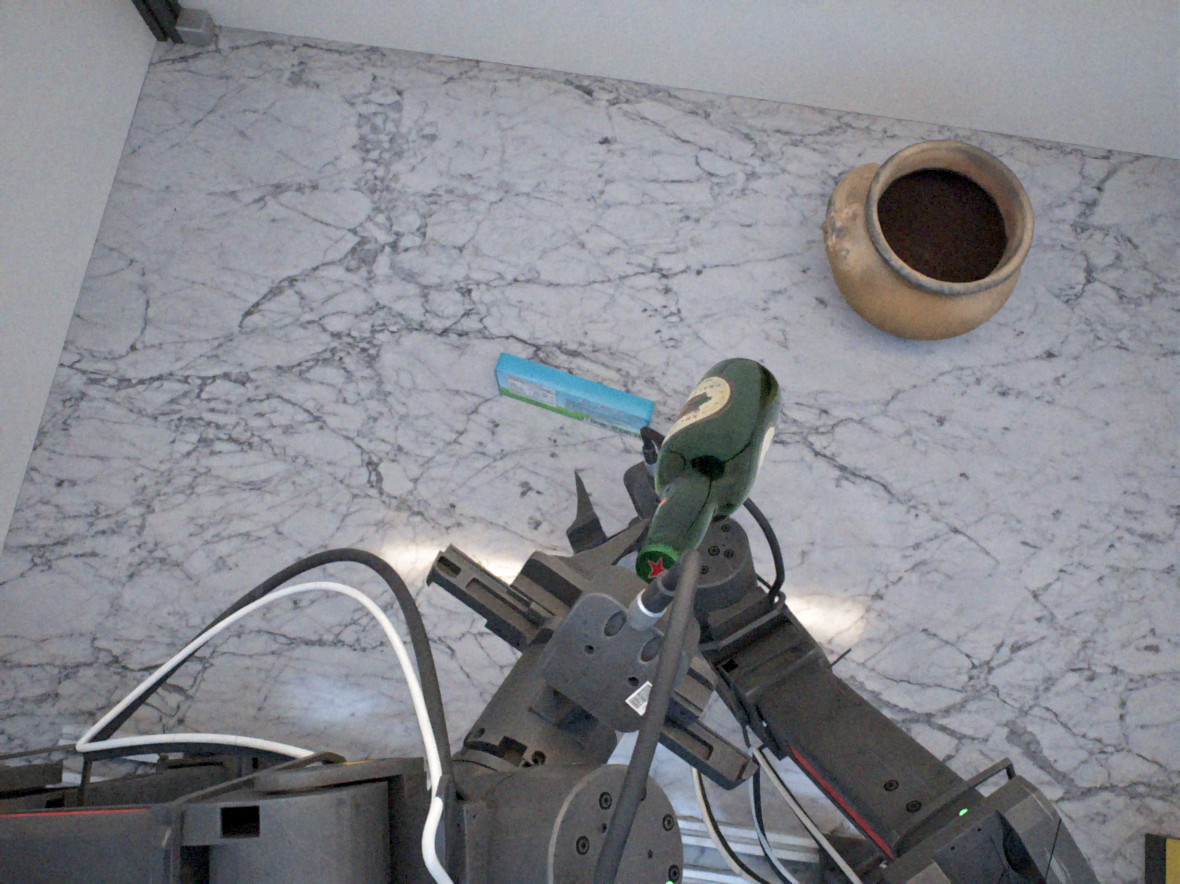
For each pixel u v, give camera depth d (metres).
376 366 0.959
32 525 0.912
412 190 1.008
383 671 0.886
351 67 1.044
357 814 0.321
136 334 0.962
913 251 0.988
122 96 0.996
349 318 0.971
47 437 0.934
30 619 0.890
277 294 0.976
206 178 1.007
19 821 0.366
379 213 1.001
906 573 0.919
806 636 0.661
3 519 0.900
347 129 1.025
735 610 0.673
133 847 0.334
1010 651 0.902
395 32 1.022
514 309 0.977
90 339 0.960
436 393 0.954
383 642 0.892
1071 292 0.995
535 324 0.974
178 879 0.317
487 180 1.013
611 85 1.045
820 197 1.017
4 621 0.889
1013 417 0.960
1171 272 1.004
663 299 0.984
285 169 1.012
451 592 0.445
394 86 1.039
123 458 0.930
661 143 1.029
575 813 0.311
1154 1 0.829
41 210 0.890
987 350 0.977
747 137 1.033
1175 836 0.864
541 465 0.938
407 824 0.345
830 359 0.971
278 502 0.923
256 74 1.039
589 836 0.313
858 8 0.891
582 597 0.349
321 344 0.964
